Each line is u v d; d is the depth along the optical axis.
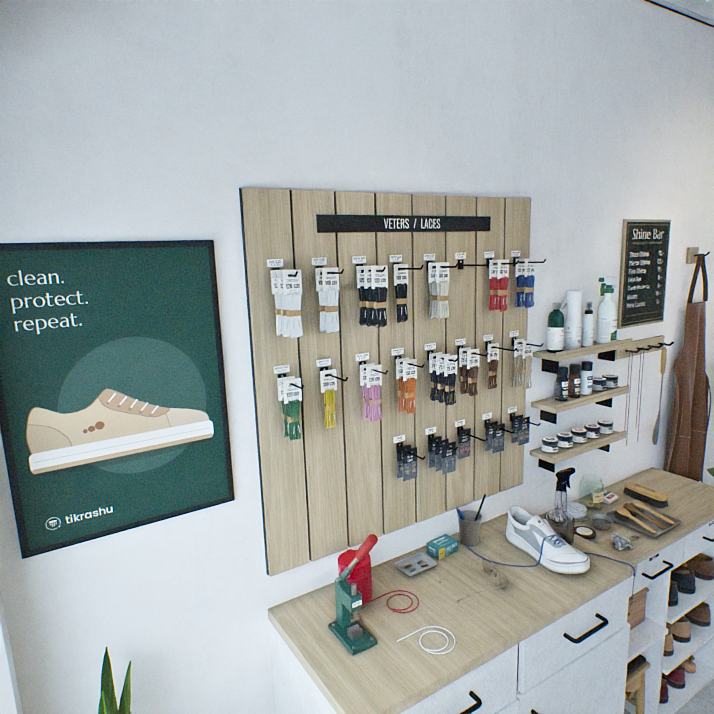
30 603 1.126
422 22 1.441
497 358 1.715
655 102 2.052
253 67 1.217
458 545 1.716
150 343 1.167
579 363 2.026
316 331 1.377
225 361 1.280
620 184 2.006
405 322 1.527
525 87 1.677
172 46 1.121
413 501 1.642
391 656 1.253
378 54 1.383
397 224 1.461
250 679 1.443
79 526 1.142
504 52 1.610
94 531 1.160
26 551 1.094
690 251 2.305
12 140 0.997
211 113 1.182
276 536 1.400
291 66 1.264
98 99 1.063
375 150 1.419
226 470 1.304
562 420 2.020
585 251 1.951
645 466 2.395
